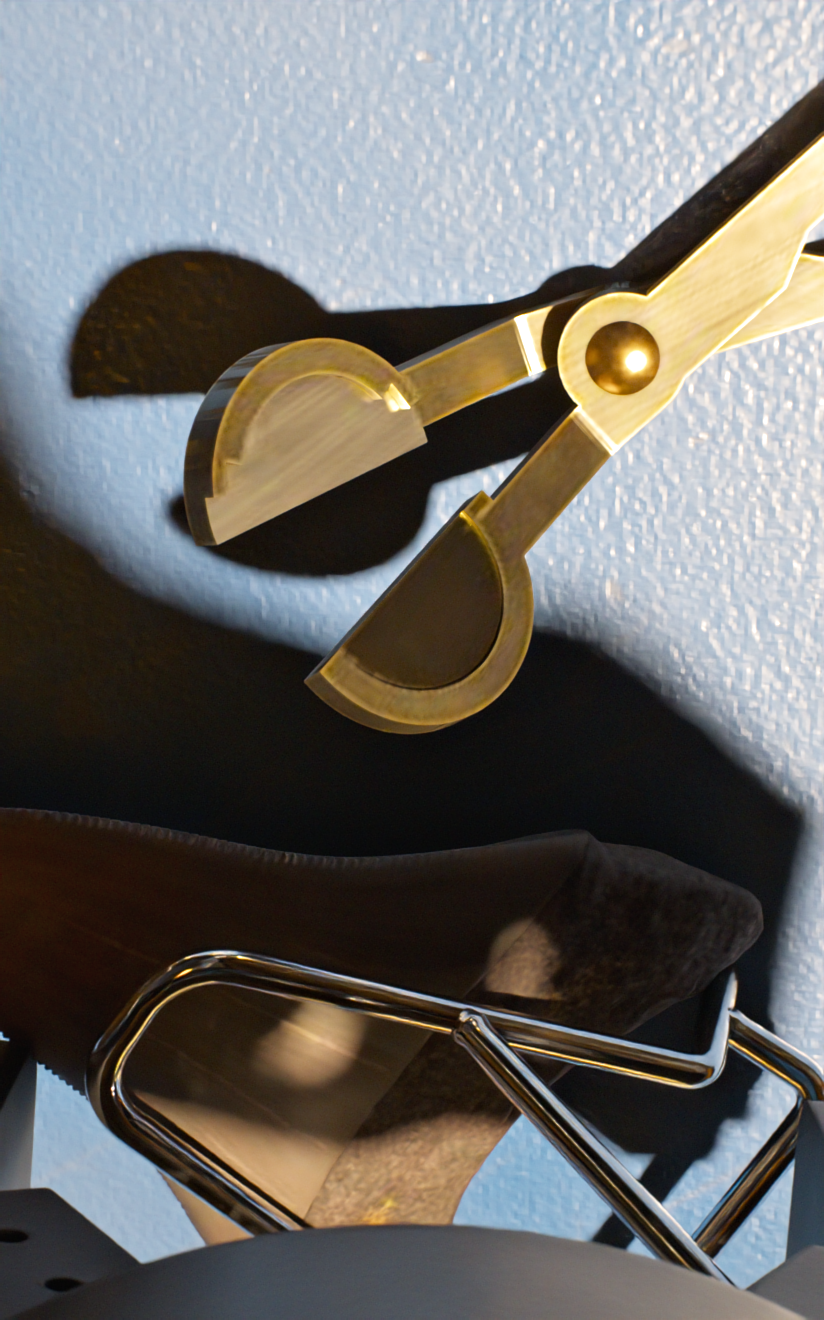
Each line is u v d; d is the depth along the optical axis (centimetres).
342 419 24.3
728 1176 28.2
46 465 26.5
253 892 24.8
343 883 25.1
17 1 25.3
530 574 26.5
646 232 25.5
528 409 26.0
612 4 24.9
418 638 24.1
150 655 27.0
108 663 27.1
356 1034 25.5
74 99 25.5
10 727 27.3
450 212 25.6
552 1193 28.4
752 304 25.0
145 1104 25.6
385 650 23.9
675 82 25.1
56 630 27.0
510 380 25.4
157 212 25.7
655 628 26.6
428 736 27.1
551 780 27.1
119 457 26.5
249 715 27.1
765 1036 26.6
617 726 26.9
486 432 26.1
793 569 26.3
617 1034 26.4
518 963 25.6
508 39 25.1
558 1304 12.1
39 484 26.6
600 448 25.4
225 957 24.5
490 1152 26.6
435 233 25.6
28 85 25.5
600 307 25.1
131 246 25.9
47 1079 28.4
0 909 24.2
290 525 26.5
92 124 25.6
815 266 25.1
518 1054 24.9
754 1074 27.9
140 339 26.1
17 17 25.3
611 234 25.5
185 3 25.2
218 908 24.7
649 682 26.7
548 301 25.7
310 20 25.1
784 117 25.1
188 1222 28.8
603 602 26.5
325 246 25.7
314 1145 25.9
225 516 23.6
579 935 25.8
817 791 26.9
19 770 27.5
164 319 26.0
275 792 27.3
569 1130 24.3
